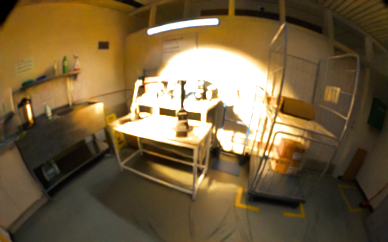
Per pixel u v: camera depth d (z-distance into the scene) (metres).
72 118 1.040
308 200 1.187
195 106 1.320
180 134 1.035
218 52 1.512
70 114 0.999
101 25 1.236
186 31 1.501
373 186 0.707
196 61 1.671
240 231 0.965
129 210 1.066
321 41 0.882
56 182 0.869
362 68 0.695
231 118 1.855
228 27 1.304
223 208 1.208
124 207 1.084
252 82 1.536
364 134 0.981
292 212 1.080
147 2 1.318
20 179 0.379
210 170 1.746
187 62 1.704
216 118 1.940
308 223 0.903
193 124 1.313
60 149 0.928
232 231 0.970
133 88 2.268
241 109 1.746
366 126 0.923
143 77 2.010
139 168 1.659
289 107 1.023
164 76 1.941
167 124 1.278
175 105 1.433
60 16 0.480
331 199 1.101
